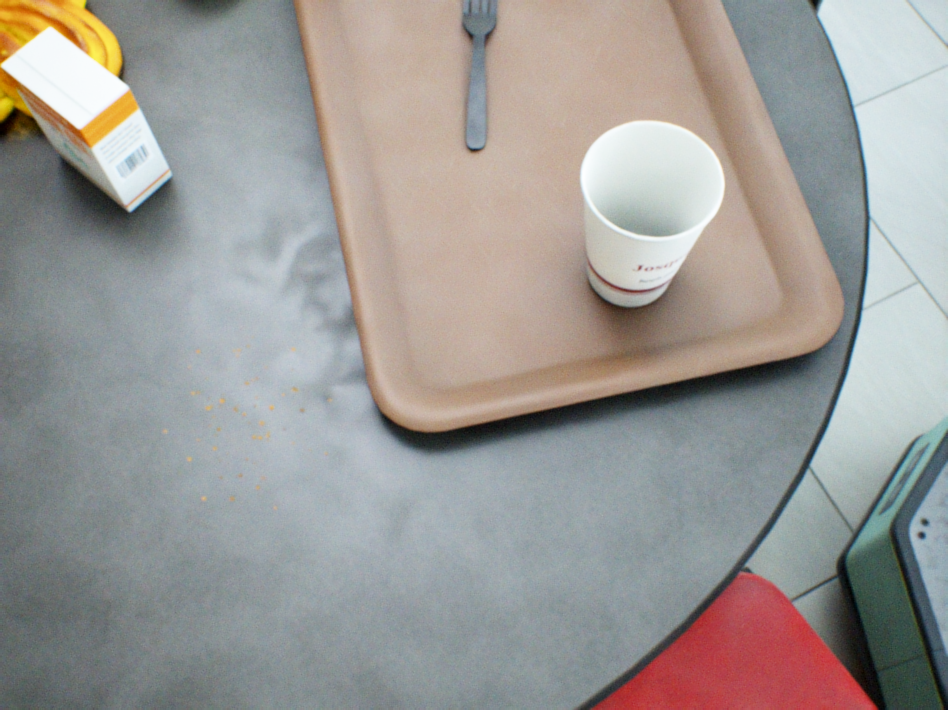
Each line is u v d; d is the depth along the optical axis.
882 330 1.478
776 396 0.637
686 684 0.836
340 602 0.587
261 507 0.611
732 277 0.670
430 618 0.583
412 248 0.681
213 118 0.729
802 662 0.845
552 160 0.709
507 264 0.675
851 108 0.729
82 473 0.620
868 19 1.715
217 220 0.694
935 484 1.111
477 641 0.578
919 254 1.529
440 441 0.627
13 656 0.576
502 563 0.596
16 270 0.679
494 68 0.742
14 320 0.664
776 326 0.648
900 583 1.096
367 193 0.690
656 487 0.614
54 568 0.597
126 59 0.752
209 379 0.645
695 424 0.630
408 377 0.634
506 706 0.563
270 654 0.576
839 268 0.675
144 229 0.691
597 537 0.602
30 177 0.709
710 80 0.728
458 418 0.611
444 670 0.571
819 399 0.636
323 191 0.703
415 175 0.704
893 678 1.146
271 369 0.648
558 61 0.744
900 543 1.086
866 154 1.603
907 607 1.086
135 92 0.739
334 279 0.674
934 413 1.424
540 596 0.588
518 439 0.627
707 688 0.833
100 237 0.689
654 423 0.631
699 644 0.851
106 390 0.643
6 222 0.695
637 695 0.834
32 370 0.649
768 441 0.625
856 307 0.663
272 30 0.762
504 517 0.607
